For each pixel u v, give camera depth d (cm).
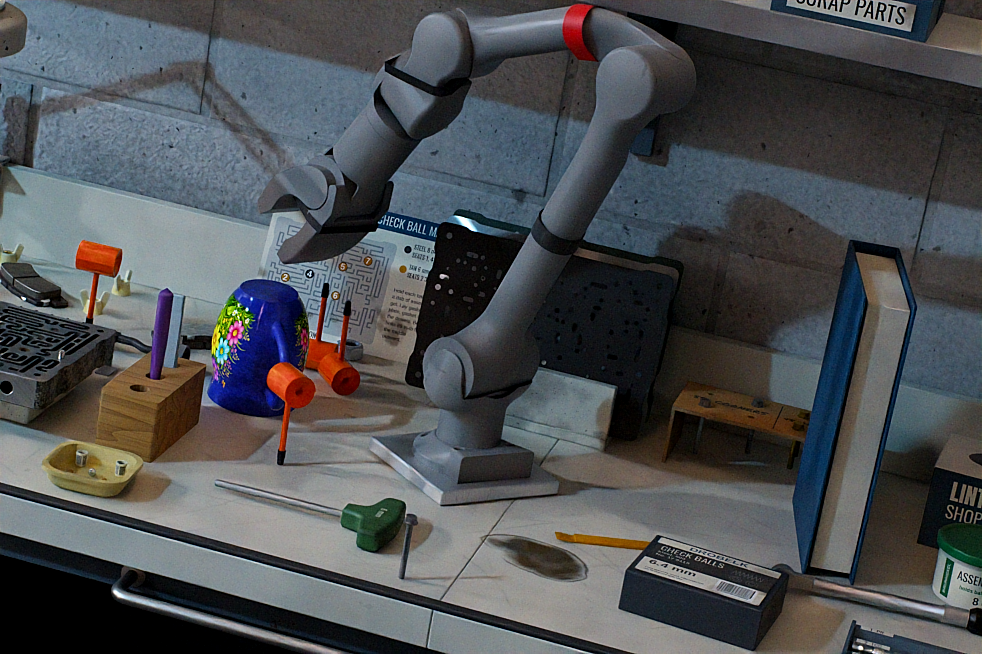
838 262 276.9
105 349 259.7
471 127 283.6
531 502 254.8
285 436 252.0
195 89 290.9
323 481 251.1
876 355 242.1
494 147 283.6
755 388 280.7
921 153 271.4
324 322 288.5
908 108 270.5
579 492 259.4
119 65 292.5
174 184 294.7
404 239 287.7
